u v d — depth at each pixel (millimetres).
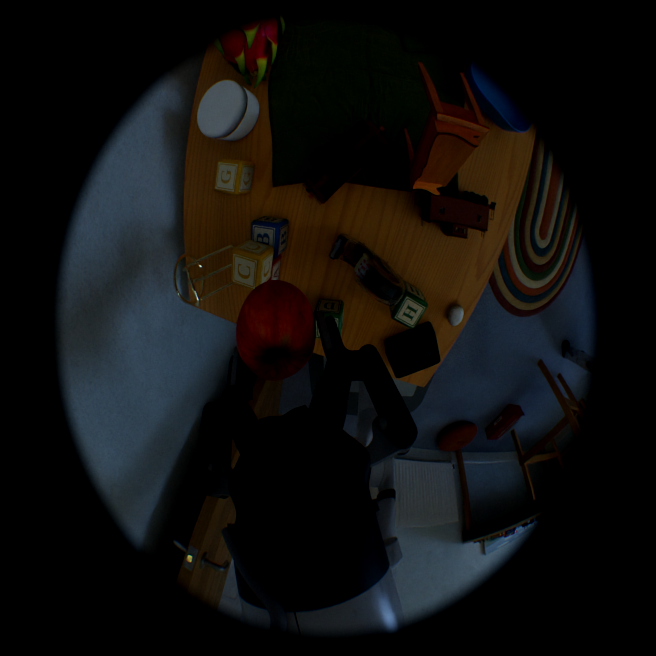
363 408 537
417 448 1469
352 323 311
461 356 918
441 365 971
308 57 121
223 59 114
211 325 513
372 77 129
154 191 193
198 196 236
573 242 401
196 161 205
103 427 154
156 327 290
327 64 125
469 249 216
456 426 1180
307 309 137
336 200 223
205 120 132
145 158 146
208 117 131
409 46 90
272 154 199
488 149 139
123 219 154
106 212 120
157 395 312
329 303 283
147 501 239
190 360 435
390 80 127
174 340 356
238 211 245
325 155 153
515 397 1014
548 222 438
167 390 348
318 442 83
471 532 784
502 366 898
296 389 1259
